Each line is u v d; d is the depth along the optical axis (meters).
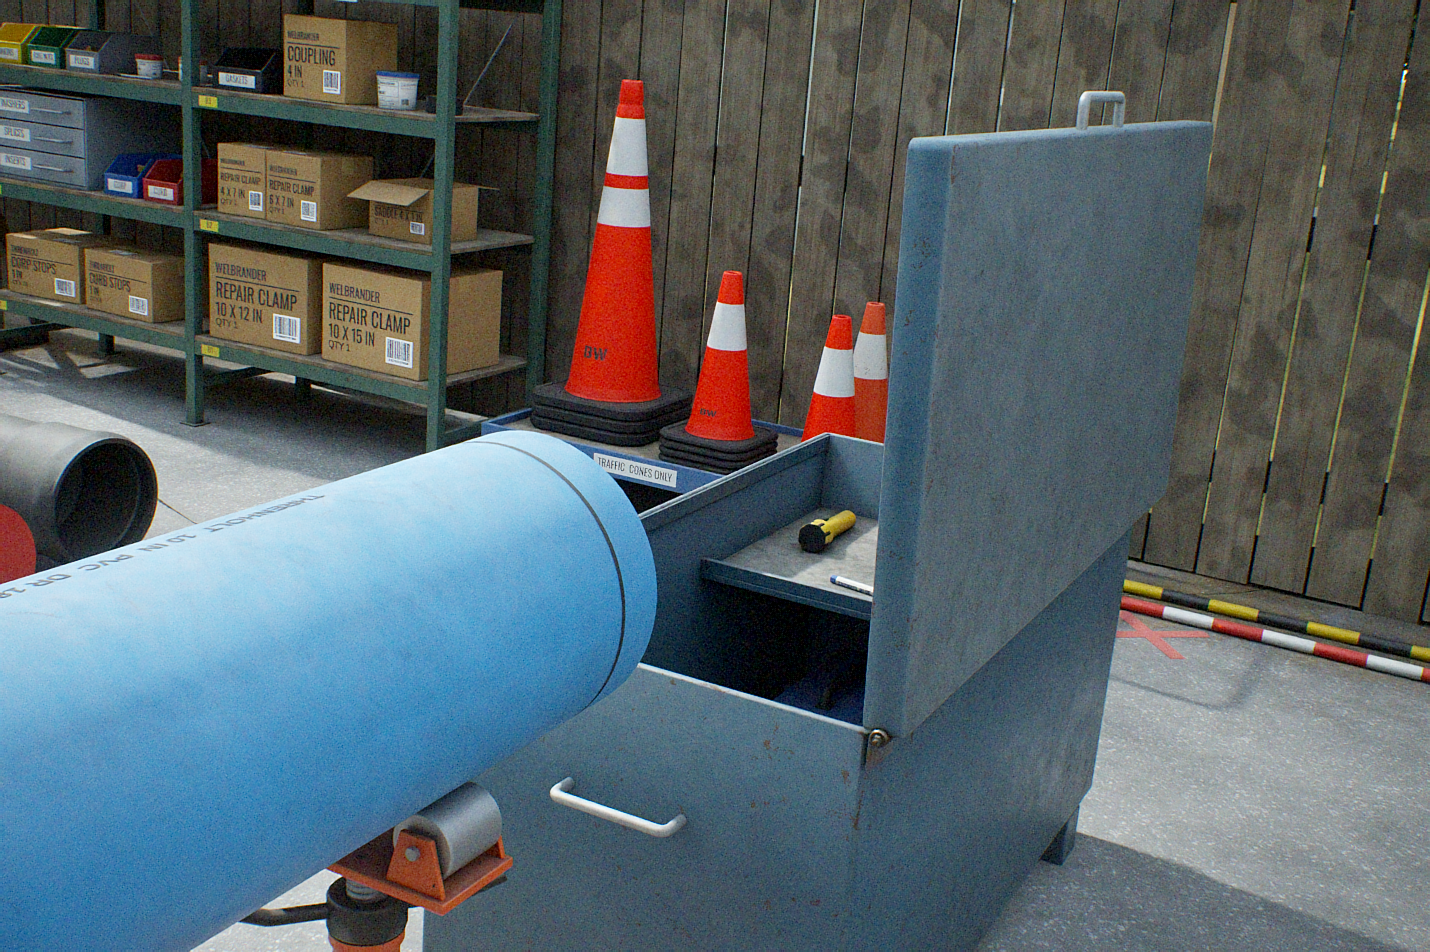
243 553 1.142
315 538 1.193
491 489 1.365
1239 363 4.228
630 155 4.407
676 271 4.982
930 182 1.581
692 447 4.263
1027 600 2.083
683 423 4.407
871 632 1.717
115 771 0.952
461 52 5.193
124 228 6.088
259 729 1.049
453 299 4.812
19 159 5.377
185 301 5.110
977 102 4.417
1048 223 1.885
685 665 2.702
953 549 1.769
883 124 4.560
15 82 5.273
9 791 0.895
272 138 5.648
